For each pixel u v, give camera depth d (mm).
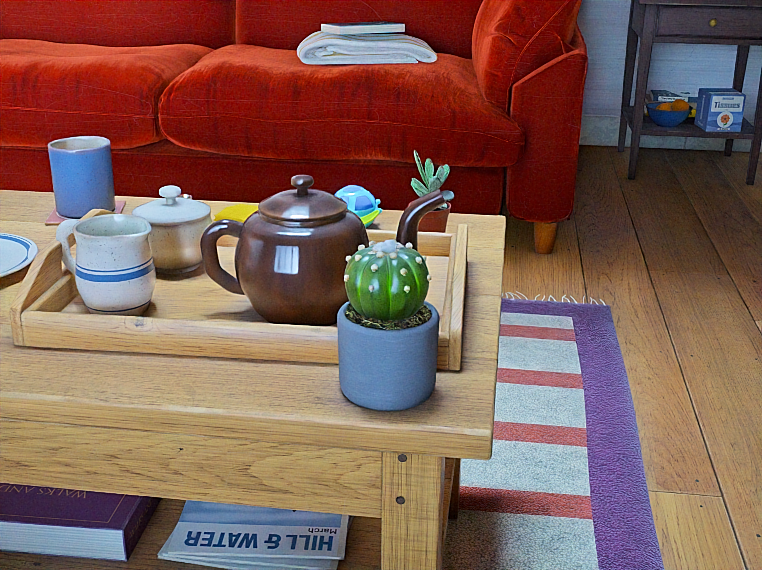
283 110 2424
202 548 1141
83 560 1141
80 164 1271
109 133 2510
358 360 819
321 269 925
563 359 1945
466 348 953
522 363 1926
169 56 2741
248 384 878
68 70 2510
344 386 846
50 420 861
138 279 974
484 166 2439
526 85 2356
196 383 879
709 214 2871
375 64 2522
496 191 2463
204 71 2471
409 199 2499
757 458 1617
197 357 928
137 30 3065
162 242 1078
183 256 1093
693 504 1492
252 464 912
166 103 2452
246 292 962
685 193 3084
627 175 3266
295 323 959
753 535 1421
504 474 1555
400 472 883
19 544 1150
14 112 2521
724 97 3096
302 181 949
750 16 2975
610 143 3645
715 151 3591
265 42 3021
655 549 1381
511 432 1677
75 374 893
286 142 2458
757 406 1783
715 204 2966
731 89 3181
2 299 1055
